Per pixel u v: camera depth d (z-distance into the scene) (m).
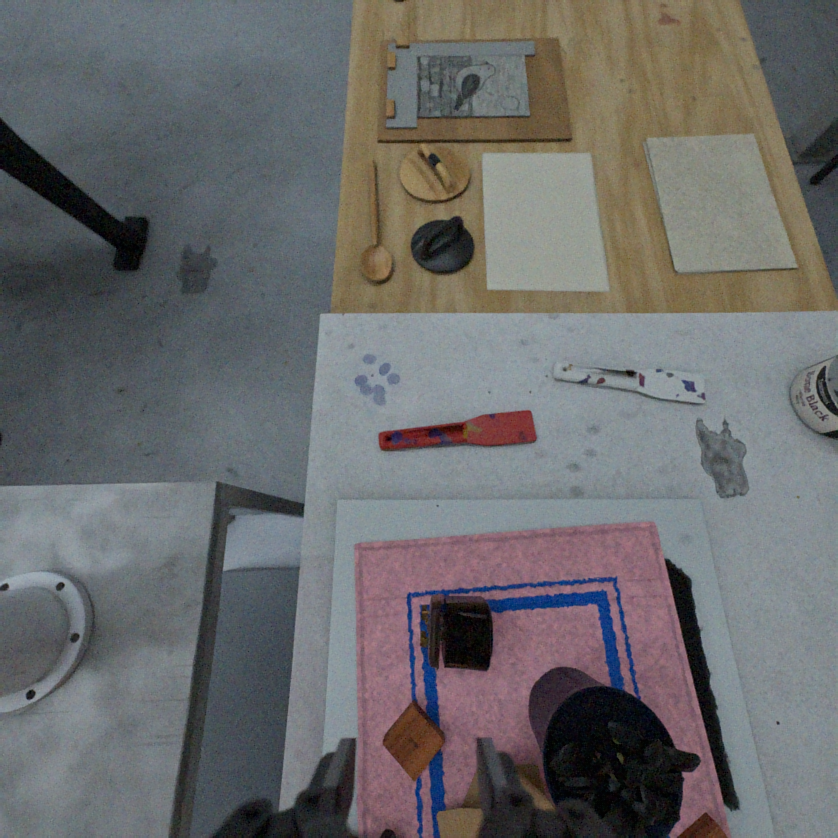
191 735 0.381
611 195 0.640
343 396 0.490
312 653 0.407
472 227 0.624
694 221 0.619
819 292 0.584
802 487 0.453
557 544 0.425
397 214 0.632
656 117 0.687
